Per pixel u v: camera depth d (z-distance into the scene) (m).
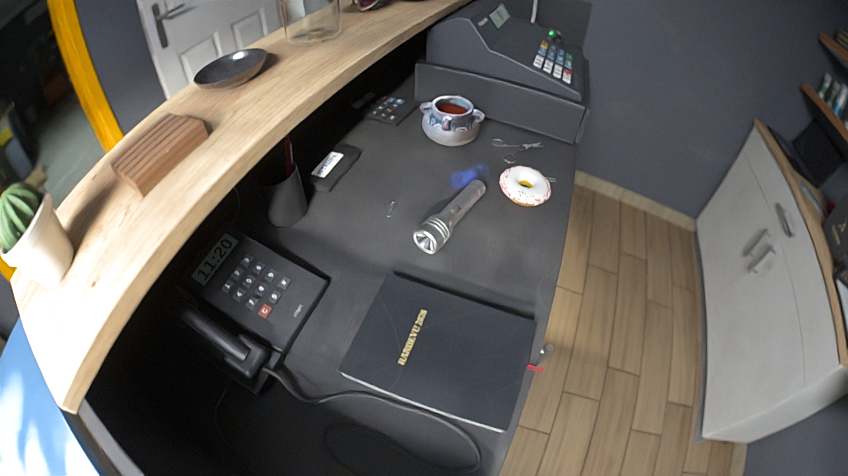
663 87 1.161
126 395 0.283
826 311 0.410
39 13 2.067
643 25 1.008
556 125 0.704
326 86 0.405
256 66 0.402
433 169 0.658
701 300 1.301
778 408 0.515
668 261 1.460
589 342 1.223
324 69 0.428
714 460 0.825
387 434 0.375
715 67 0.939
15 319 0.690
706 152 1.245
